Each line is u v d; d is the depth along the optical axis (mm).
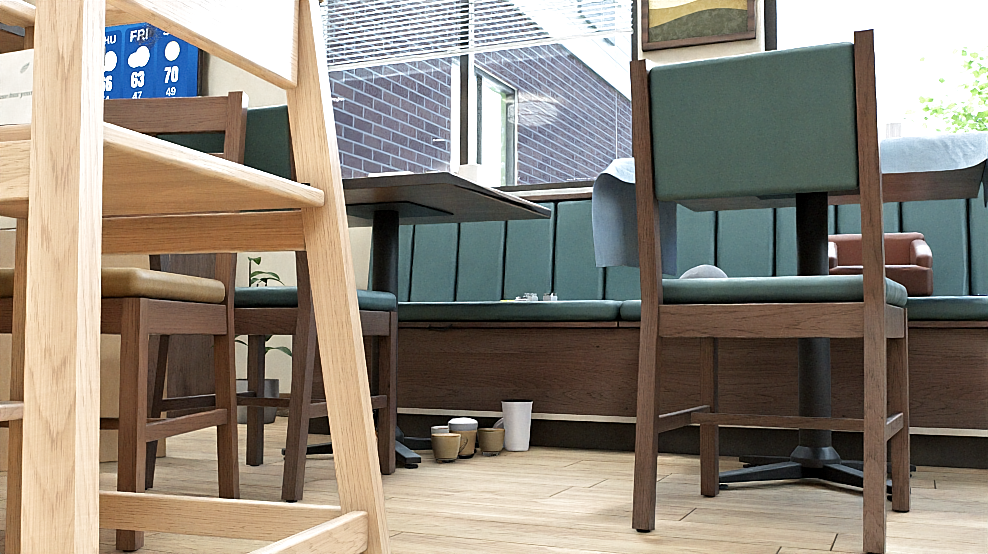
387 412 2419
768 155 1671
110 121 2048
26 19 1051
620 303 2968
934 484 2289
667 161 1757
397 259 2822
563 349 2996
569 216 3542
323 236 992
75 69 636
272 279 3887
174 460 2662
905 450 1918
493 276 3622
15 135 672
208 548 1574
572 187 3716
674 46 3488
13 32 1178
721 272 3014
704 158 1725
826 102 1619
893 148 1916
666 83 1747
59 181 624
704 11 3465
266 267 4191
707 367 2118
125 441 1548
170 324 1681
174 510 1063
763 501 2047
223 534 1044
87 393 603
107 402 2619
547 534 1703
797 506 1987
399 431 2786
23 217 1079
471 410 3111
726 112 1700
